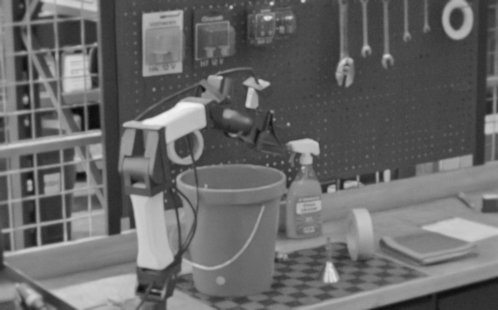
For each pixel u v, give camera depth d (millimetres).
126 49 3295
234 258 3044
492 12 4266
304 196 3573
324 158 3713
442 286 3280
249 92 3108
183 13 3368
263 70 3541
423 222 3742
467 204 3925
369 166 3811
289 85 3598
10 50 4331
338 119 3716
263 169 3239
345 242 3557
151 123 2842
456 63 3930
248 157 3565
